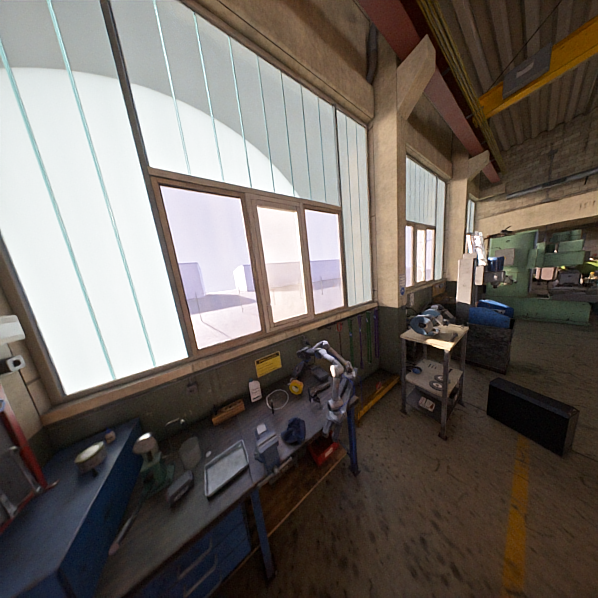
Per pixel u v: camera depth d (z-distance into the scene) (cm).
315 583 97.3
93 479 73.0
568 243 371.6
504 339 236.8
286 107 166.3
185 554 71.9
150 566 63.4
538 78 257.1
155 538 70.5
